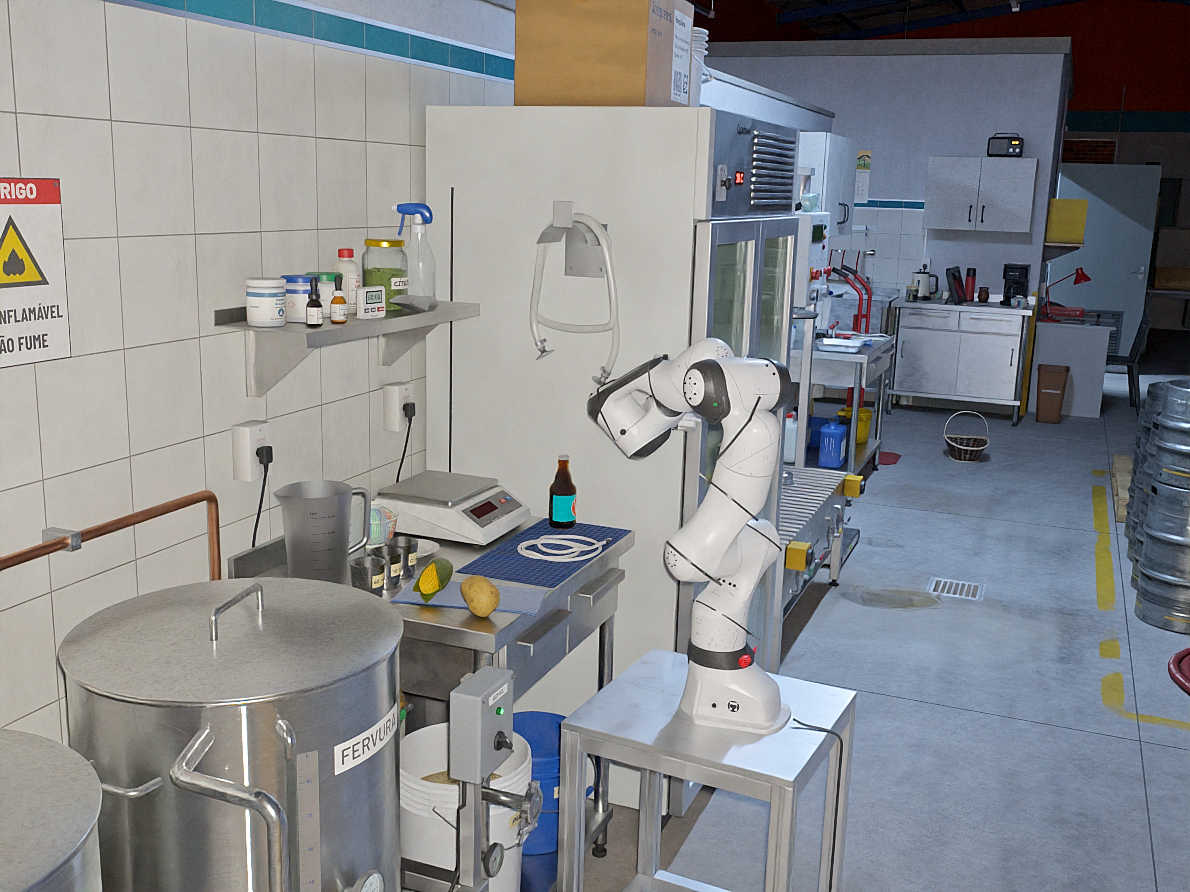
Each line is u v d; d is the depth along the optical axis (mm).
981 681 4251
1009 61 9045
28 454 1949
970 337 9025
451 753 1983
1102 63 19538
